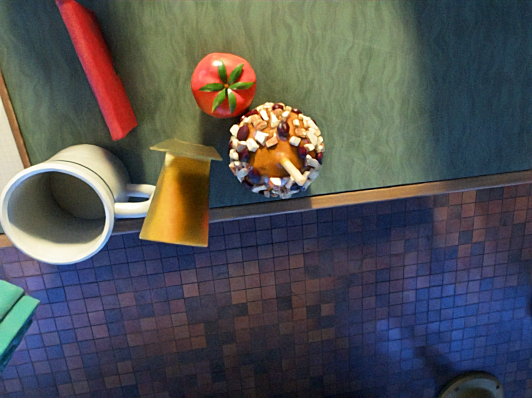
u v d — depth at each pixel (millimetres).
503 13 394
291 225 1373
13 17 333
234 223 1340
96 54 302
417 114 412
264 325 1476
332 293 1479
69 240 335
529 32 404
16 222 304
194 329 1436
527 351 1715
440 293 1555
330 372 1587
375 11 375
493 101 420
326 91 391
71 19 279
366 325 1546
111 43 350
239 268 1392
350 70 388
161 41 355
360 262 1459
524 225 1520
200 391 1519
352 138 409
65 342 1374
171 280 1366
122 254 1312
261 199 413
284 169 326
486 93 416
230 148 344
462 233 1489
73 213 381
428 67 399
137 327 1399
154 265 1340
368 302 1516
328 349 1552
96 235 332
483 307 1607
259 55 371
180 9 350
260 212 418
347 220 1400
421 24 385
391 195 435
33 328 1341
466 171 440
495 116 426
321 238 1406
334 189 422
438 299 1562
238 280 1405
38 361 1379
